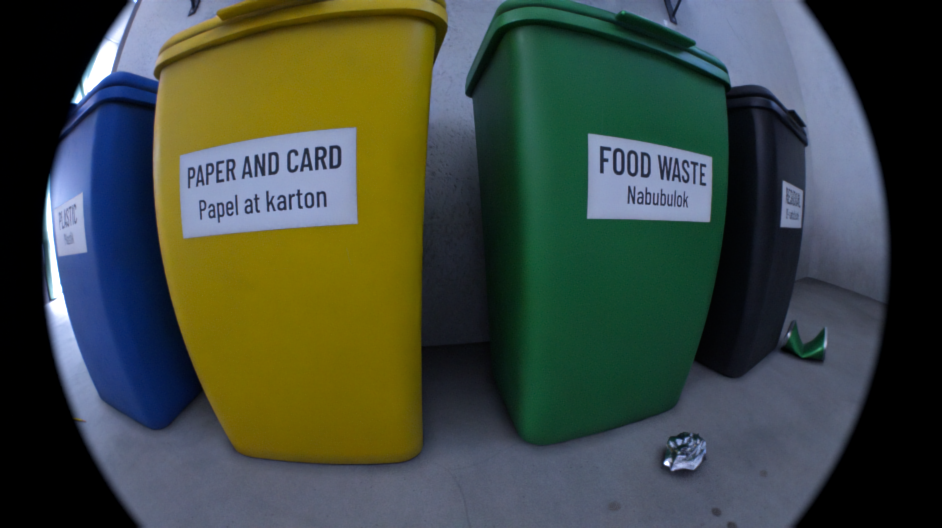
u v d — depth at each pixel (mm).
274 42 169
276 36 168
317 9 164
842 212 574
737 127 299
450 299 540
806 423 182
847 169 503
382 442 263
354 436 255
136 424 200
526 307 271
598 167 234
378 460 267
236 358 216
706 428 265
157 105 152
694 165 246
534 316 266
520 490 238
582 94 220
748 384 318
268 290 212
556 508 211
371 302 232
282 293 215
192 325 200
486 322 558
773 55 592
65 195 128
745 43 560
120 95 137
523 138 236
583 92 219
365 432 257
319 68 184
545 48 208
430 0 185
